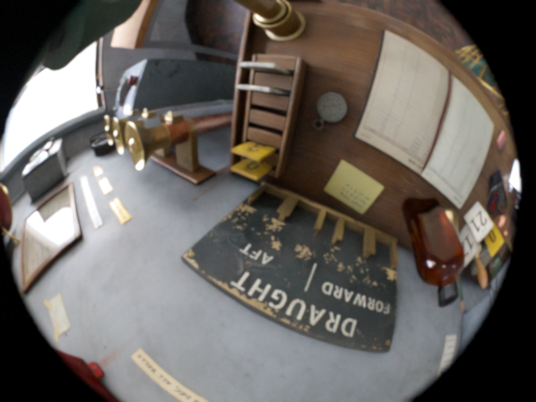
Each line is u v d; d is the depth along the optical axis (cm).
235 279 18.5
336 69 19.8
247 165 29.6
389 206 25.1
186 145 35.0
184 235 24.6
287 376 9.2
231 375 9.0
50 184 21.2
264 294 17.2
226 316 15.5
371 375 6.5
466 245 11.3
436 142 14.9
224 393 6.6
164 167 41.1
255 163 30.7
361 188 27.0
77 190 25.9
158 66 44.9
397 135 18.8
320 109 23.8
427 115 14.0
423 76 11.2
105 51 40.0
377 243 25.6
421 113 14.5
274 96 24.2
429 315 10.9
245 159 31.6
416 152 17.8
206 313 15.3
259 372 9.7
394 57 12.7
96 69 41.9
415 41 8.6
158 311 13.7
